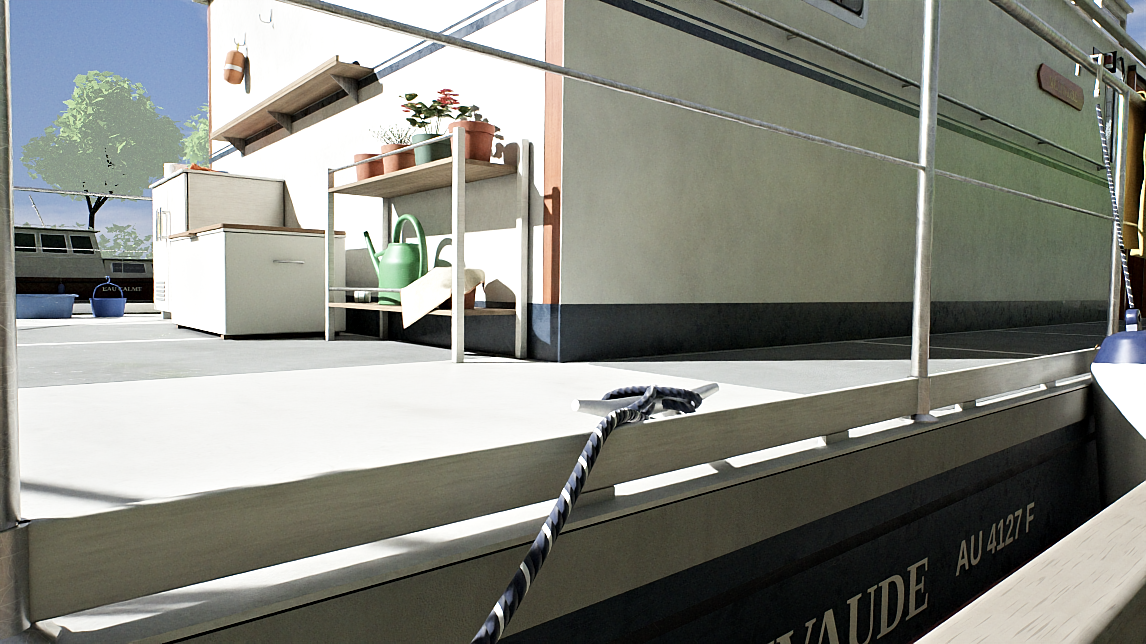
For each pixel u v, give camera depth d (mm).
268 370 1666
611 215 2024
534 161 1992
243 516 467
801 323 2684
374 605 499
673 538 704
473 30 2219
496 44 2125
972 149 3654
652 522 683
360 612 493
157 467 783
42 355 1938
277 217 3586
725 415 798
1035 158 4265
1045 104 4342
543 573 598
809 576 873
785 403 875
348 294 3008
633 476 705
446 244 2373
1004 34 3868
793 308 2645
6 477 383
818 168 2717
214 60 4593
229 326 2522
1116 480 1555
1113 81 1741
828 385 1525
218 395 1290
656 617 693
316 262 2713
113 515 420
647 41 2088
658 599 694
